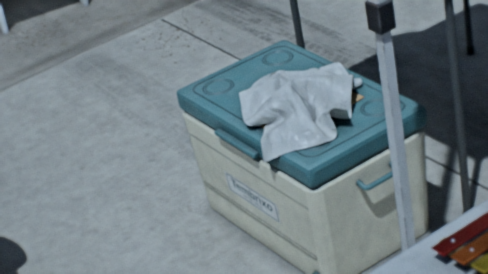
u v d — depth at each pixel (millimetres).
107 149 3576
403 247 2560
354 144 2687
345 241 2785
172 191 3319
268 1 4288
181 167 3419
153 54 4074
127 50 4136
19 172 3546
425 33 3878
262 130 2800
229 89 2998
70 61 4139
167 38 4164
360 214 2779
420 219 2922
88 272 3054
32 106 3898
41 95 3954
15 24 4503
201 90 3018
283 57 3098
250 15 4211
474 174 3143
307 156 2669
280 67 3053
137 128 3655
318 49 3903
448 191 3097
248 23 4158
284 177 2738
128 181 3402
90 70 4051
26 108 3893
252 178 2888
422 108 2774
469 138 3297
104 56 4126
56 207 3346
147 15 4360
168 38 4162
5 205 3399
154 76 3933
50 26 4427
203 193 3285
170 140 3560
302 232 2796
